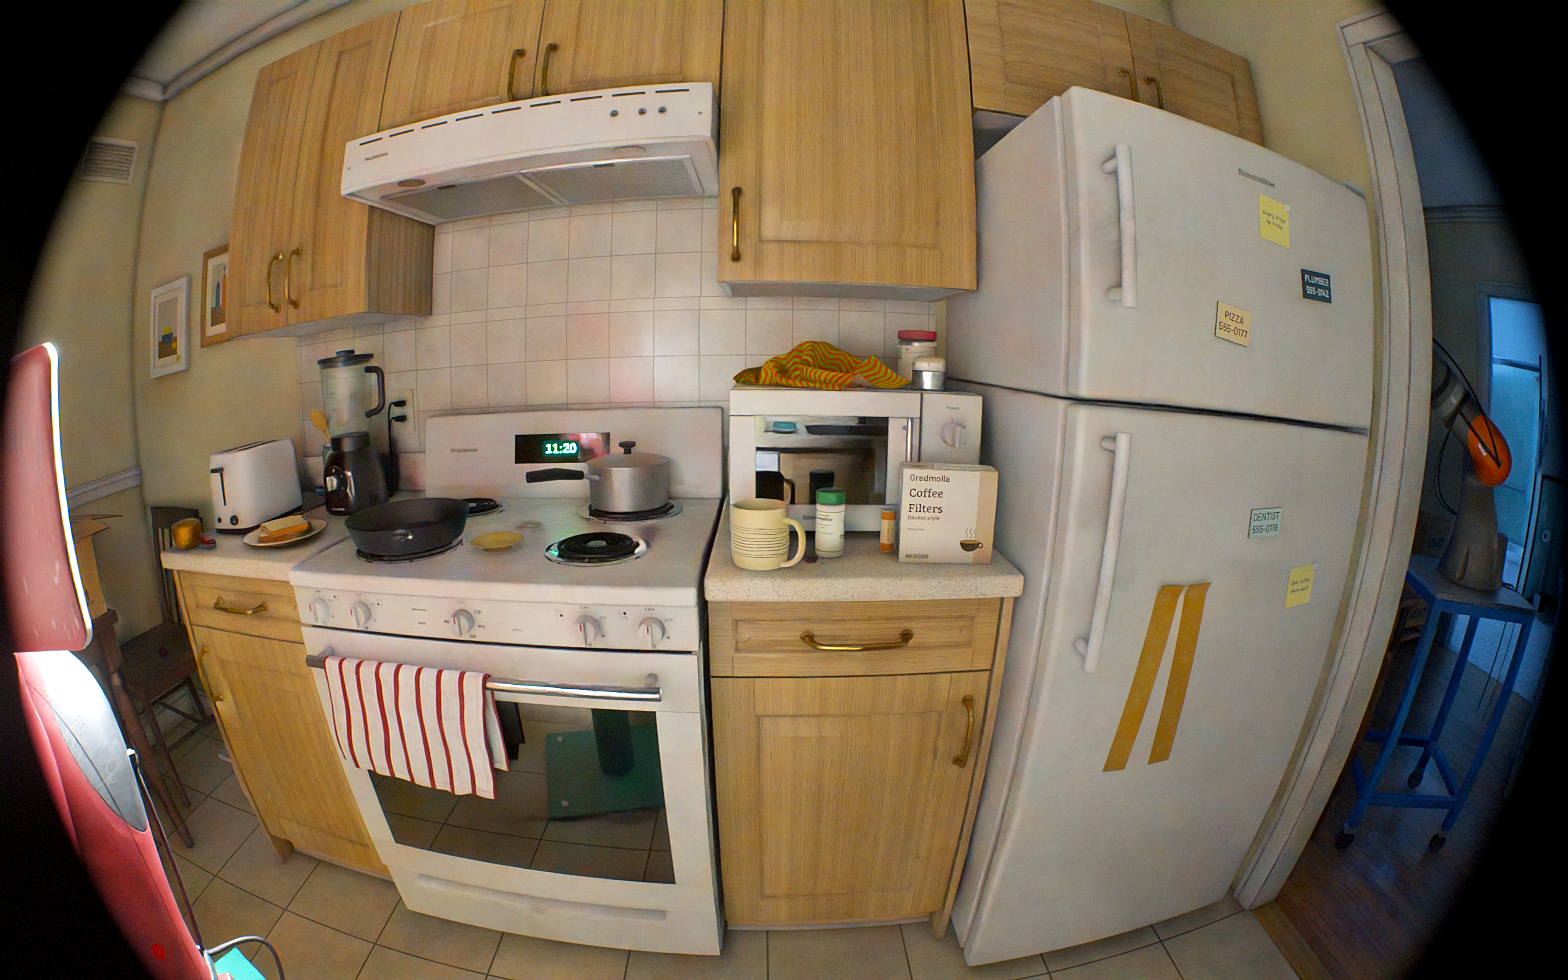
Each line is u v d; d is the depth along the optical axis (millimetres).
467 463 1436
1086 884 1018
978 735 1060
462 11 954
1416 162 1495
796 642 1010
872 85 1044
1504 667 1638
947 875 1146
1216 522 843
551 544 1081
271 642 993
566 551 1015
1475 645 1975
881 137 1072
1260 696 930
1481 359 1735
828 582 941
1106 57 1017
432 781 914
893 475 1111
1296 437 814
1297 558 866
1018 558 1030
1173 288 759
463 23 967
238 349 1408
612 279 1423
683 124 946
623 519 1264
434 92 1004
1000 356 1099
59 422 1001
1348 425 814
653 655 932
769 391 1072
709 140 958
